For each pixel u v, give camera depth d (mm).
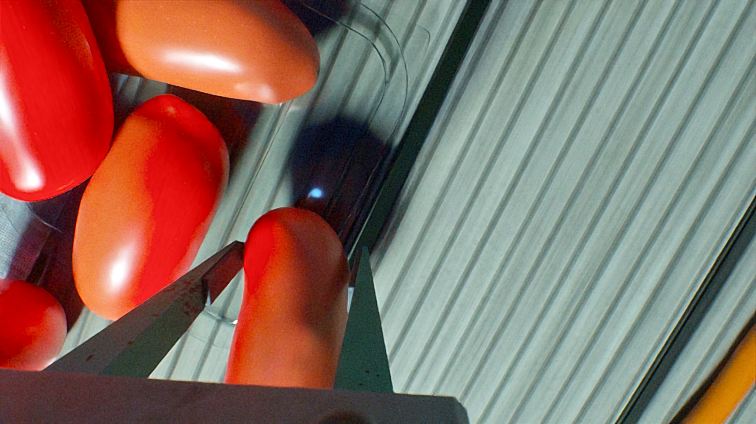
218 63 132
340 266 147
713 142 160
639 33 158
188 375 193
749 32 154
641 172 163
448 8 163
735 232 173
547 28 161
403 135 172
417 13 164
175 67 133
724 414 161
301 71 140
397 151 176
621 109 161
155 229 139
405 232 175
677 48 157
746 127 158
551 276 172
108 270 141
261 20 131
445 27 164
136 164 135
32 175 122
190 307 121
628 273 169
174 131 139
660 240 166
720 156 160
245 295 144
